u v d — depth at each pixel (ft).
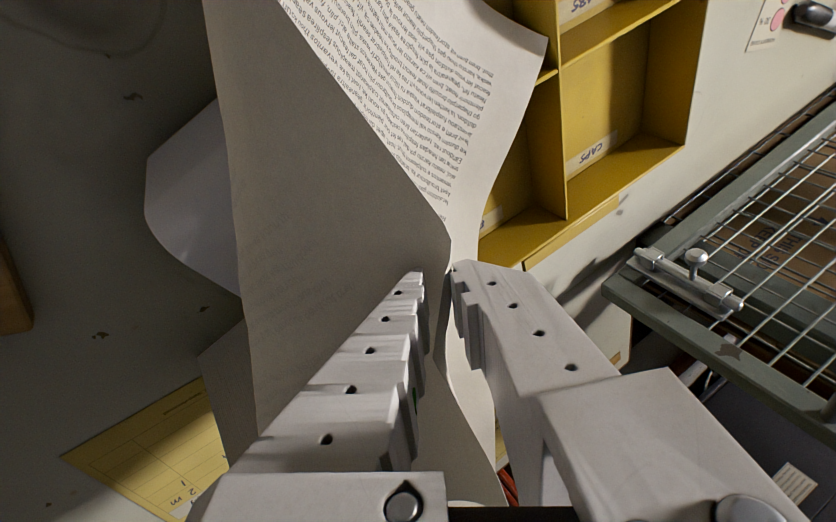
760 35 1.403
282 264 0.422
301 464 0.202
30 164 0.623
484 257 1.122
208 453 1.067
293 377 0.475
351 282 0.412
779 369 4.005
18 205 0.639
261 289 0.451
